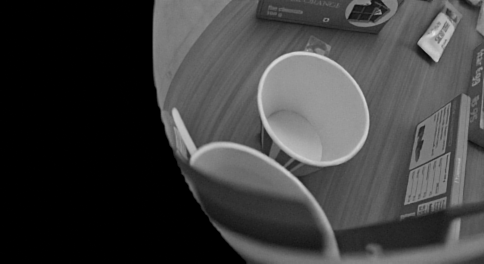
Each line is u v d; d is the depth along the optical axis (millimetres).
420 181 249
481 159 356
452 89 399
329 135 223
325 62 195
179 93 145
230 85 201
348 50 323
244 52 229
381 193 247
